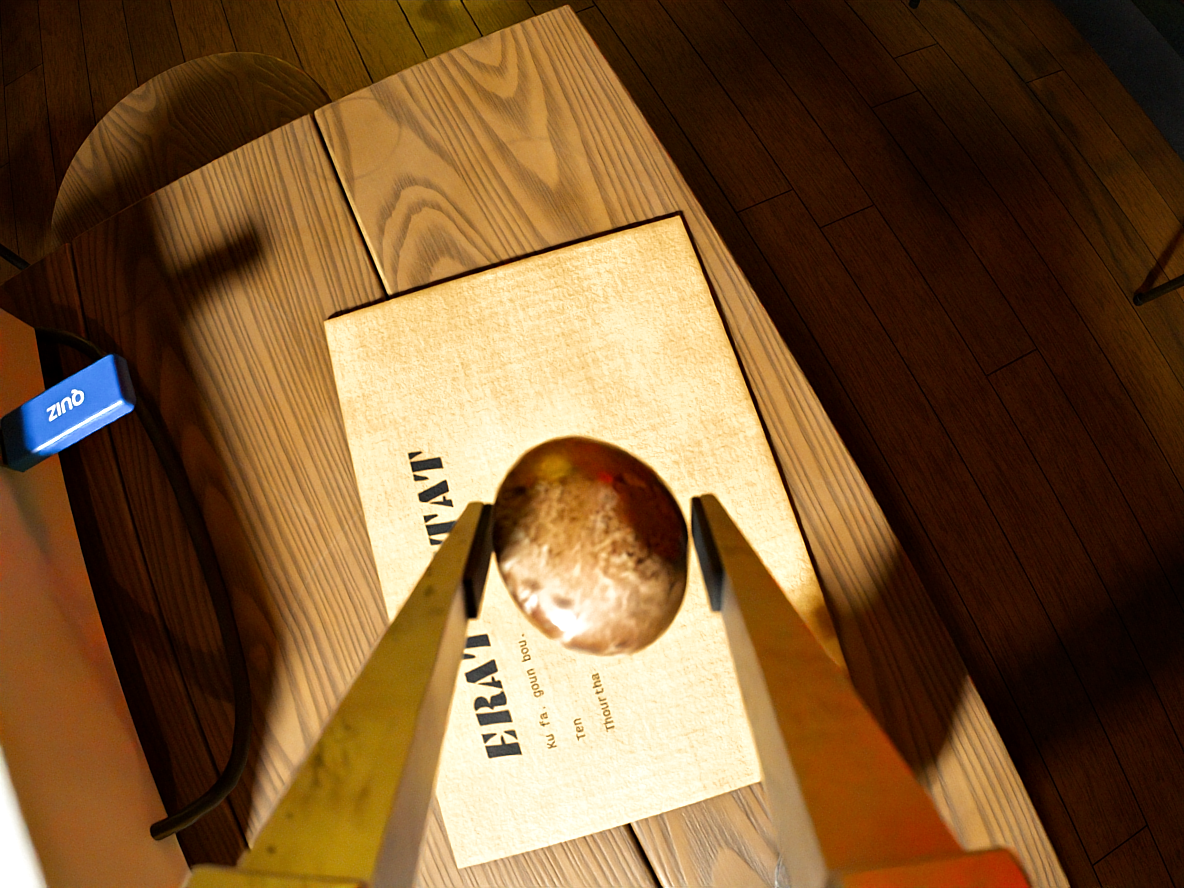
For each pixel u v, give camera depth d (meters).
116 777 0.236
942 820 0.075
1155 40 1.555
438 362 0.315
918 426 1.328
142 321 0.331
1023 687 1.204
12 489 0.250
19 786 0.193
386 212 0.339
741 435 0.302
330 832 0.078
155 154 0.643
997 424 1.324
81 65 1.650
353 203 0.342
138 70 1.628
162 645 0.292
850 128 1.494
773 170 1.472
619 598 0.139
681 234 0.326
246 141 0.640
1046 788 1.156
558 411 0.308
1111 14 1.577
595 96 0.351
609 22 1.587
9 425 0.250
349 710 0.098
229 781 0.261
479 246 0.332
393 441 0.307
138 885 0.216
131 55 1.644
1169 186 1.445
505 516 0.147
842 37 1.559
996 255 1.410
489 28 1.595
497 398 0.310
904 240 1.424
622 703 0.278
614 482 0.149
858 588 0.289
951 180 1.456
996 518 1.281
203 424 0.316
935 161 1.469
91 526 0.306
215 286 0.333
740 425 0.304
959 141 1.481
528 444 0.305
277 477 0.309
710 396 0.307
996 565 1.260
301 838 0.076
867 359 1.364
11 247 1.515
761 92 1.523
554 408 0.308
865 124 1.496
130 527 0.306
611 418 0.306
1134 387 1.331
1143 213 1.429
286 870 0.072
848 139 1.487
